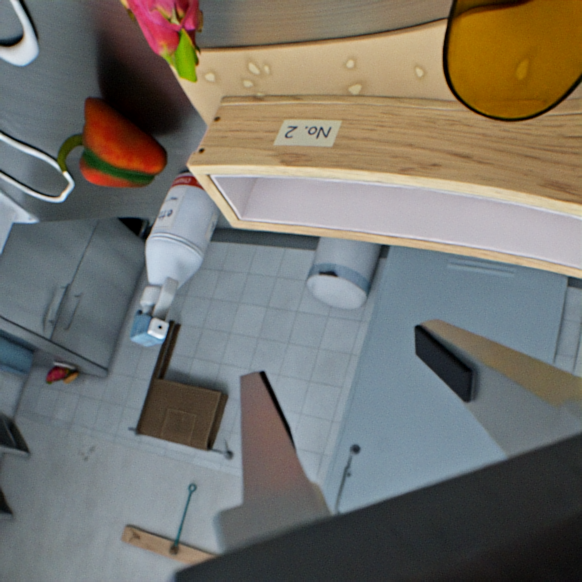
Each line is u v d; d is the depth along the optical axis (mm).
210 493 2185
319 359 2125
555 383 105
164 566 2199
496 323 1523
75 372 2414
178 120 431
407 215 415
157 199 605
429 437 1533
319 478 2054
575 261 376
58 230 1875
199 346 2299
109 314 2329
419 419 1549
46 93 453
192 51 285
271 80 356
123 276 2341
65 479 2416
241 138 371
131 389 2372
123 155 421
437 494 69
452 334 137
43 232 1807
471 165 321
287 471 97
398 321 1610
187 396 2174
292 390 2140
